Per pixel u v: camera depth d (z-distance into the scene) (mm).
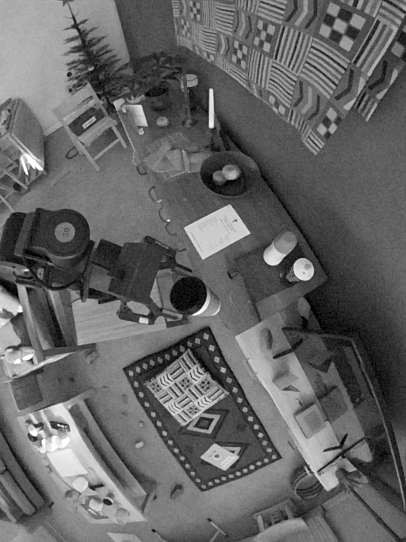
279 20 239
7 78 1012
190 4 363
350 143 401
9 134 1142
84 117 1425
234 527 1028
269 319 1030
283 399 932
